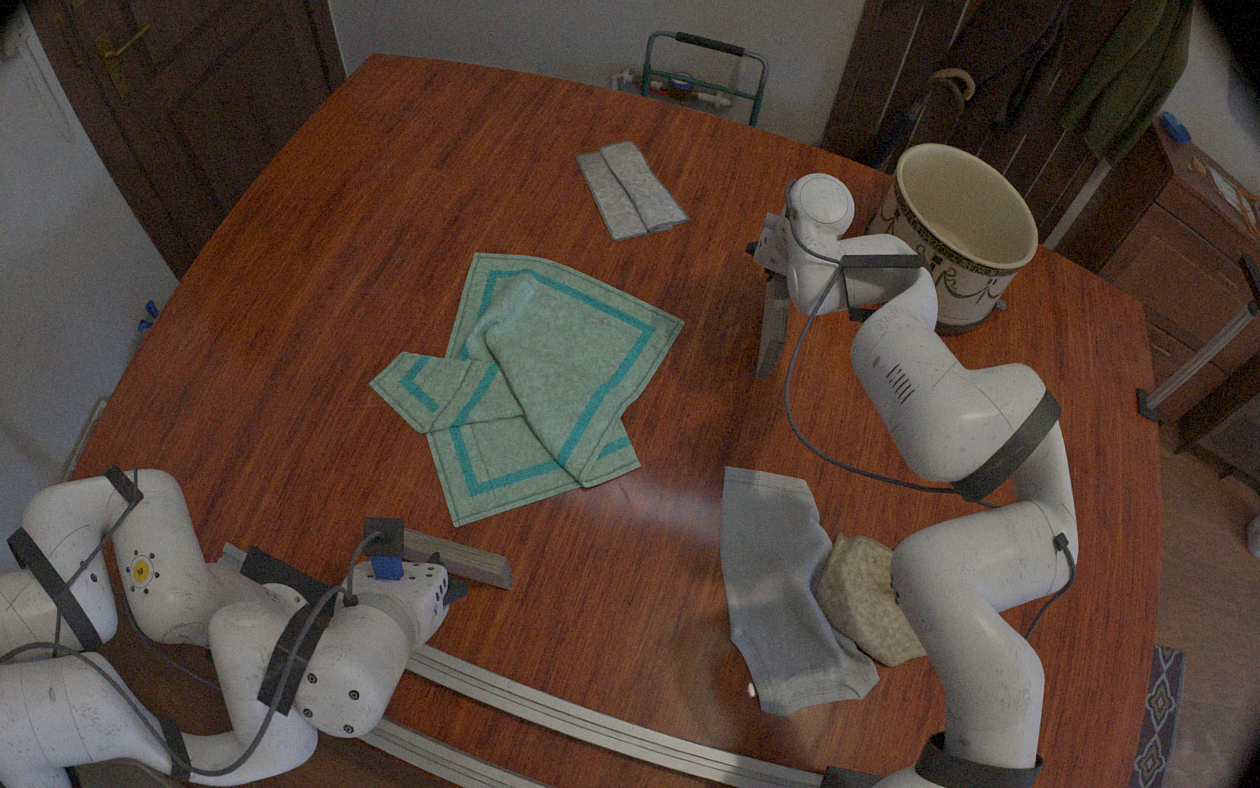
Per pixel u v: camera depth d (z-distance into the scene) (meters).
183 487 0.879
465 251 1.075
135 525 0.492
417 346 0.995
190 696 1.485
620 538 0.881
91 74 1.080
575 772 0.748
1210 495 1.849
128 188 1.413
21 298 1.142
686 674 0.807
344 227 1.097
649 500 0.905
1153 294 1.474
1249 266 0.654
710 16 1.674
